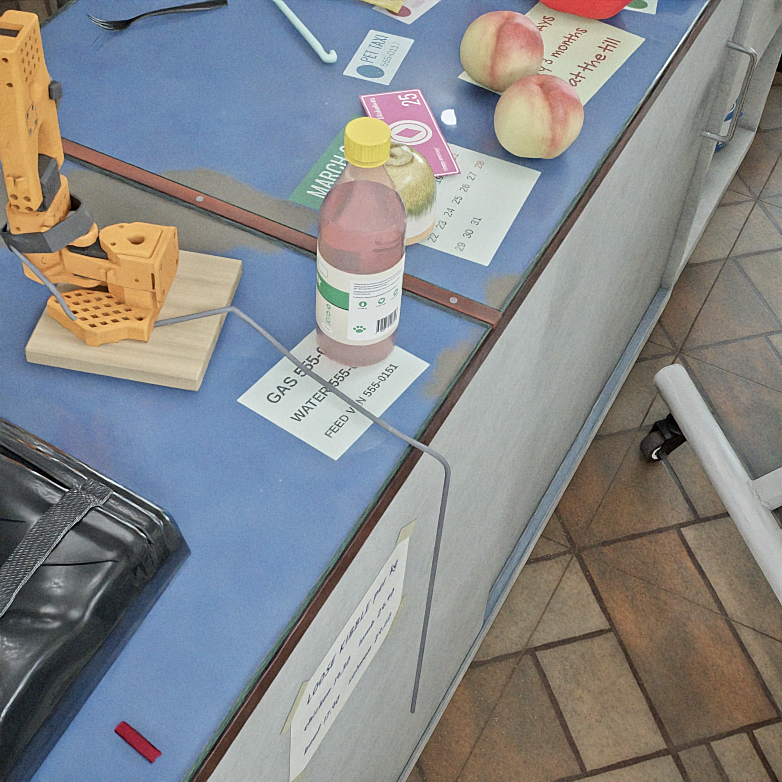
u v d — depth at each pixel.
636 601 2.028
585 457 2.215
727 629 2.003
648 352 2.389
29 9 3.015
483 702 1.897
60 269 1.057
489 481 1.427
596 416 2.098
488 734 1.864
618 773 1.835
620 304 1.938
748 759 1.860
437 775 1.818
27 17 0.910
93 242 1.029
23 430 0.938
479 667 1.935
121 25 1.373
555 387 1.687
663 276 2.291
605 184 1.454
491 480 1.436
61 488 0.900
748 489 2.003
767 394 2.337
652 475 2.197
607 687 1.925
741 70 2.024
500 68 1.287
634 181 1.624
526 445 1.657
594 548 2.091
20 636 0.825
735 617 2.019
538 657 1.952
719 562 2.086
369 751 1.404
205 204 1.194
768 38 2.192
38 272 1.029
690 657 1.967
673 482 2.190
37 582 0.854
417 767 1.824
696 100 1.837
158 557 0.910
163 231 1.037
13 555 0.855
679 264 2.270
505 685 1.918
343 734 1.244
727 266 2.559
